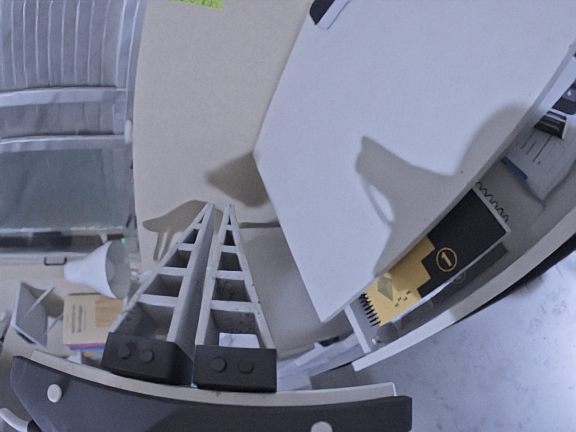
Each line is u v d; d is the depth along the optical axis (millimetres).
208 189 691
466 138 195
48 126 432
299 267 453
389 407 61
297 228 456
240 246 107
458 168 206
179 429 50
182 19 345
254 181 732
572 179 169
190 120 515
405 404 63
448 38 191
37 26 265
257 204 814
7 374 1140
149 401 54
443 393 326
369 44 285
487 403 258
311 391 73
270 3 374
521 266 173
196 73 439
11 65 287
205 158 609
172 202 676
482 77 171
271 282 732
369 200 307
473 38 169
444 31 193
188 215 739
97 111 478
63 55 348
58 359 63
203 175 648
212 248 910
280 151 507
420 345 377
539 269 474
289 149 475
